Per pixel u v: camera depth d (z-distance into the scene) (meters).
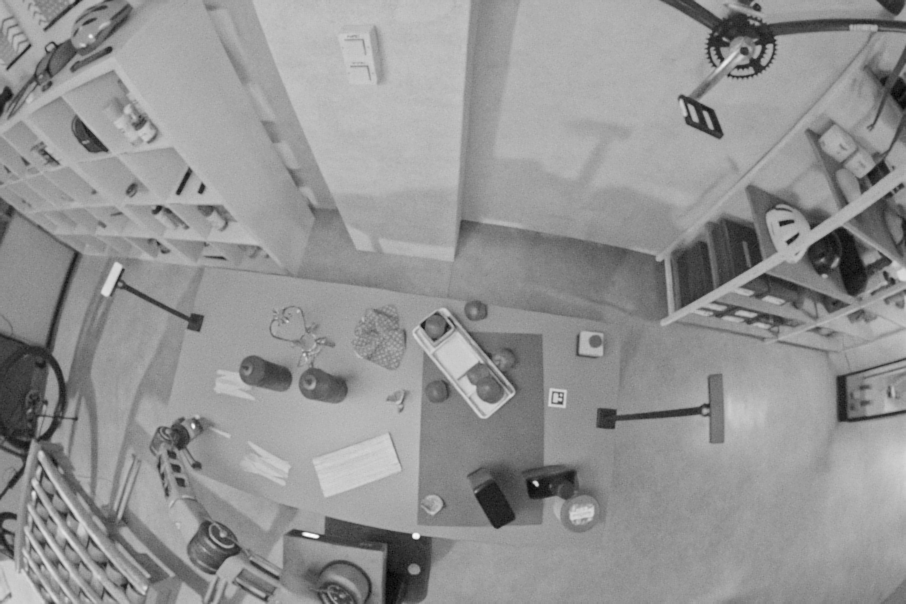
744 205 1.345
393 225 1.601
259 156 1.254
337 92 0.871
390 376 1.002
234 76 0.932
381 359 1.013
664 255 1.875
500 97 1.133
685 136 1.096
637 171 1.357
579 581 1.441
